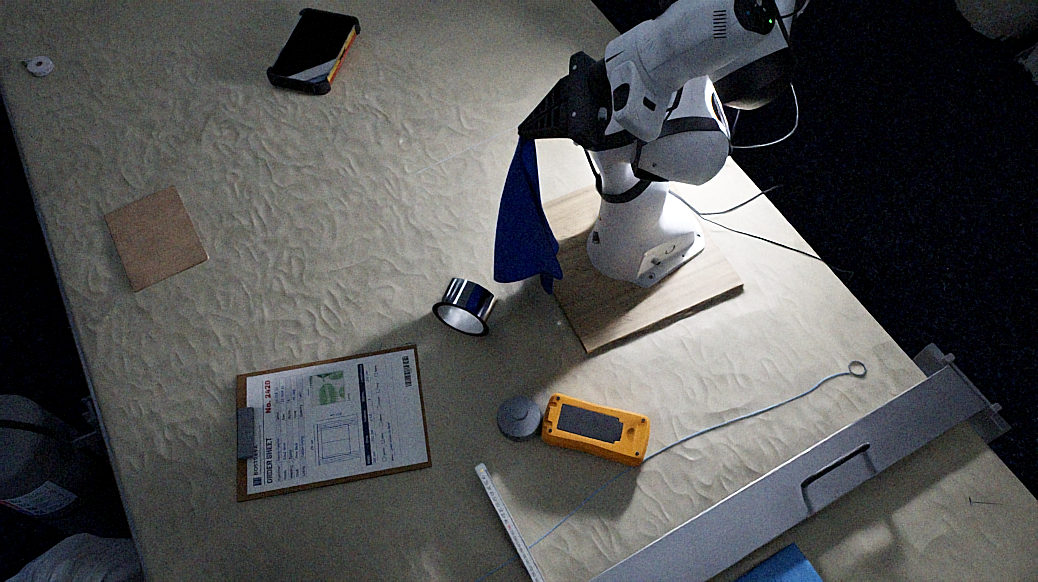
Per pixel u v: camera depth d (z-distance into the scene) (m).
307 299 1.459
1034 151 2.631
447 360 1.389
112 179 1.612
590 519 1.246
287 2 1.866
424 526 1.246
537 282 1.465
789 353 1.381
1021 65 2.826
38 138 1.671
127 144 1.658
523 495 1.267
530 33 1.794
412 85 1.723
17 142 1.740
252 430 1.317
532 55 1.759
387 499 1.268
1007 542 1.213
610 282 1.446
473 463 1.295
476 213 1.547
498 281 1.328
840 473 1.251
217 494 1.279
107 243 1.533
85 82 1.750
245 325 1.435
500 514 1.219
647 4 3.033
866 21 2.957
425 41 1.790
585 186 1.559
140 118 1.693
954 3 2.993
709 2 0.815
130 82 1.747
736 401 1.339
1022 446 2.130
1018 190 2.553
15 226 2.576
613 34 1.786
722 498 1.257
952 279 2.394
